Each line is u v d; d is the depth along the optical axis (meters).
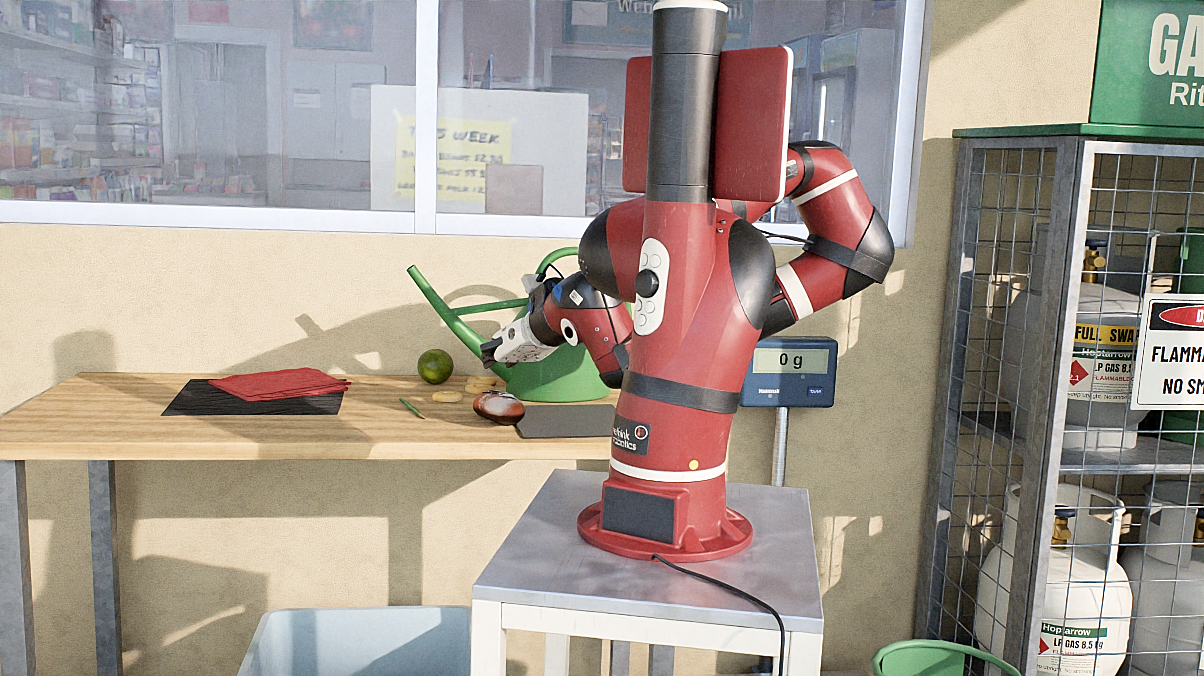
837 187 1.586
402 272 2.275
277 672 2.244
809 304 1.616
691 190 1.168
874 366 2.457
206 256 2.216
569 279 1.666
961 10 2.341
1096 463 2.055
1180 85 1.878
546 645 1.521
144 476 2.276
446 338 2.312
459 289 2.298
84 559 2.289
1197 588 2.237
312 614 2.245
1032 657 2.052
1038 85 2.394
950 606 2.590
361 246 2.255
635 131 1.279
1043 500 2.002
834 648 2.567
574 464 2.400
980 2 2.344
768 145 1.122
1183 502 2.452
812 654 1.046
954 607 2.592
